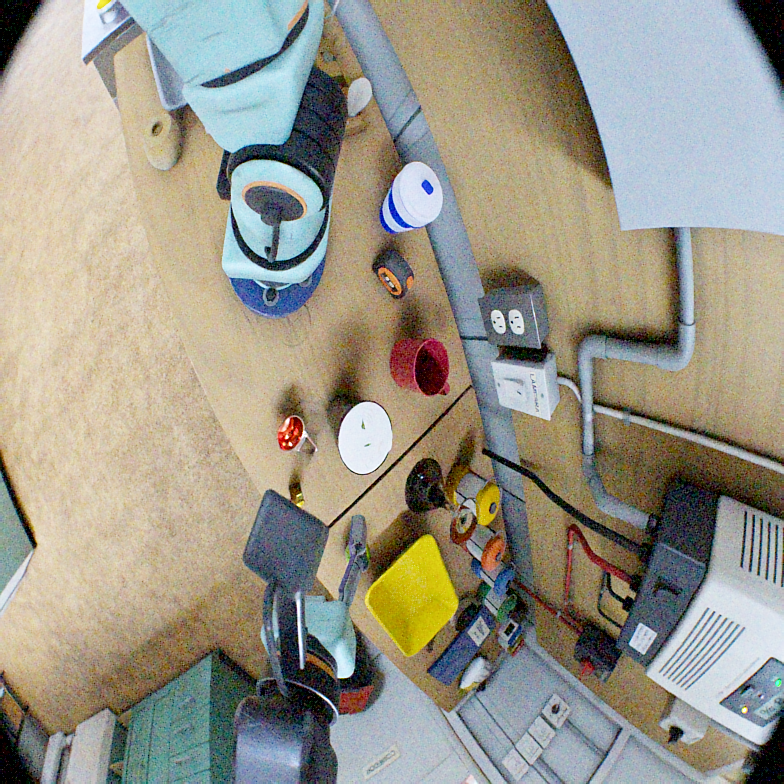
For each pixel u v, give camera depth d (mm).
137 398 894
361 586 569
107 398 799
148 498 954
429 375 529
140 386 897
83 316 668
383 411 392
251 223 181
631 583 285
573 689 742
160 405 962
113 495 839
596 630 492
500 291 407
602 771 363
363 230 468
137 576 916
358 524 217
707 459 166
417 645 623
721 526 118
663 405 224
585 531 454
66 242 524
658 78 53
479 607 811
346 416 367
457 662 806
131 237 765
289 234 198
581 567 501
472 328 645
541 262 332
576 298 304
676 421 209
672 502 200
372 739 1045
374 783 830
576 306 310
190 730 669
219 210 344
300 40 68
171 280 323
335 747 1050
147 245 822
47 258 450
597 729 531
